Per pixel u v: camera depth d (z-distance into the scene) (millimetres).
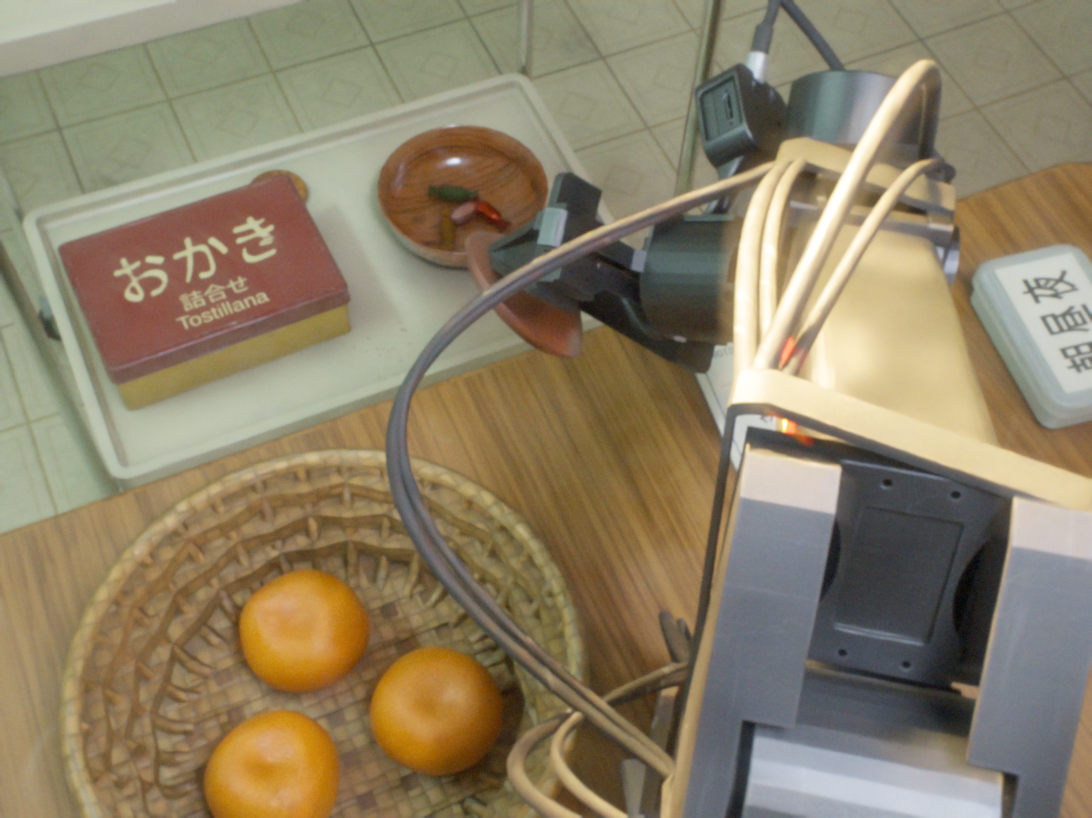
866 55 2069
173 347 1399
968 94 2032
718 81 666
